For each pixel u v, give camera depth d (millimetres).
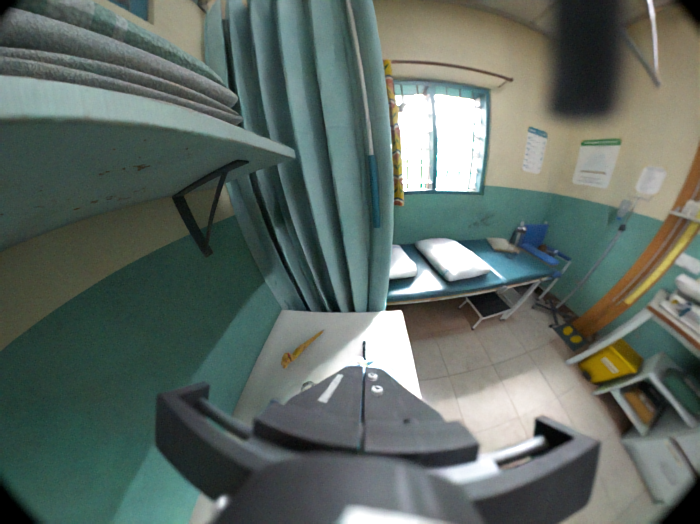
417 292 653
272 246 346
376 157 220
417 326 1073
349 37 101
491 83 376
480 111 557
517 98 372
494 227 994
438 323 1048
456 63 360
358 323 403
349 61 132
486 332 828
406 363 269
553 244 752
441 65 363
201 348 172
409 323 1118
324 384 58
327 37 98
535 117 397
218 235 259
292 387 238
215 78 59
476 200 894
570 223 558
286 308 516
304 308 510
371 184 245
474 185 888
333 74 146
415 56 388
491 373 550
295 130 193
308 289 472
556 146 445
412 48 355
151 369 79
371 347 325
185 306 167
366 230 332
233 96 78
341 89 165
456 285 634
